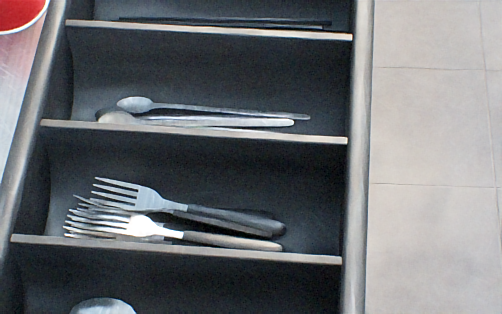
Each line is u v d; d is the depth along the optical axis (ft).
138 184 3.120
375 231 6.246
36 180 2.971
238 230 2.965
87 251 2.774
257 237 3.005
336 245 3.041
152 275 2.846
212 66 3.282
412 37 7.097
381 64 6.972
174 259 2.763
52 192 3.136
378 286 6.038
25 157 2.887
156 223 3.077
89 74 3.343
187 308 2.895
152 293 2.889
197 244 2.993
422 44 7.060
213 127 3.287
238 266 2.761
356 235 2.710
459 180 6.432
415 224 6.264
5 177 2.847
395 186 6.422
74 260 2.823
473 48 7.026
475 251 6.148
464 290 6.006
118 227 3.066
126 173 3.111
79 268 2.855
